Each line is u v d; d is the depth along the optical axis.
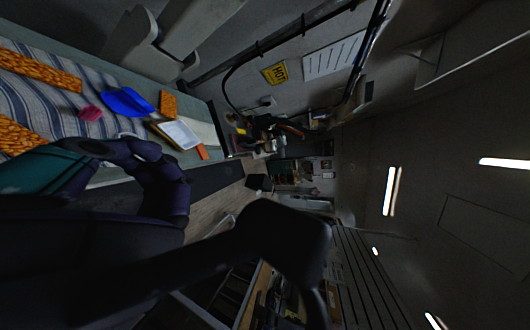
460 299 1.209
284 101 0.911
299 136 0.885
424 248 1.568
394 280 2.257
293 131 0.893
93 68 0.246
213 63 0.454
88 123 0.235
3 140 0.162
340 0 0.251
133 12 0.219
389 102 1.304
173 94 0.393
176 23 0.222
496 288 0.955
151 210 0.057
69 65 0.220
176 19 0.218
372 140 2.618
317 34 0.387
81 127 0.227
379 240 2.677
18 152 0.170
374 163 2.615
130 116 0.282
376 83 0.798
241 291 0.973
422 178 1.513
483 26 0.343
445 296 1.353
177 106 0.401
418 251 1.665
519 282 0.842
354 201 3.325
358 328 0.928
